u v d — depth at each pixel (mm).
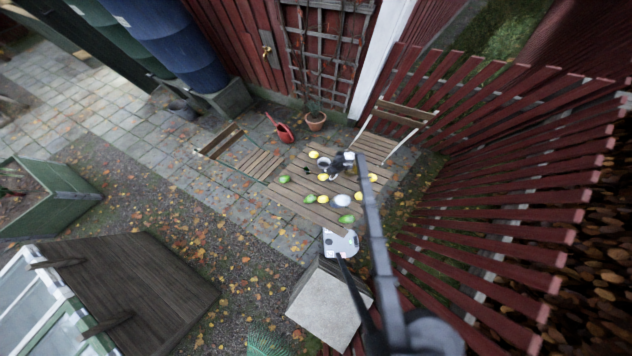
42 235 1650
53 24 1587
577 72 937
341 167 620
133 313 904
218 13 1294
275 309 1283
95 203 1837
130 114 2400
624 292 684
